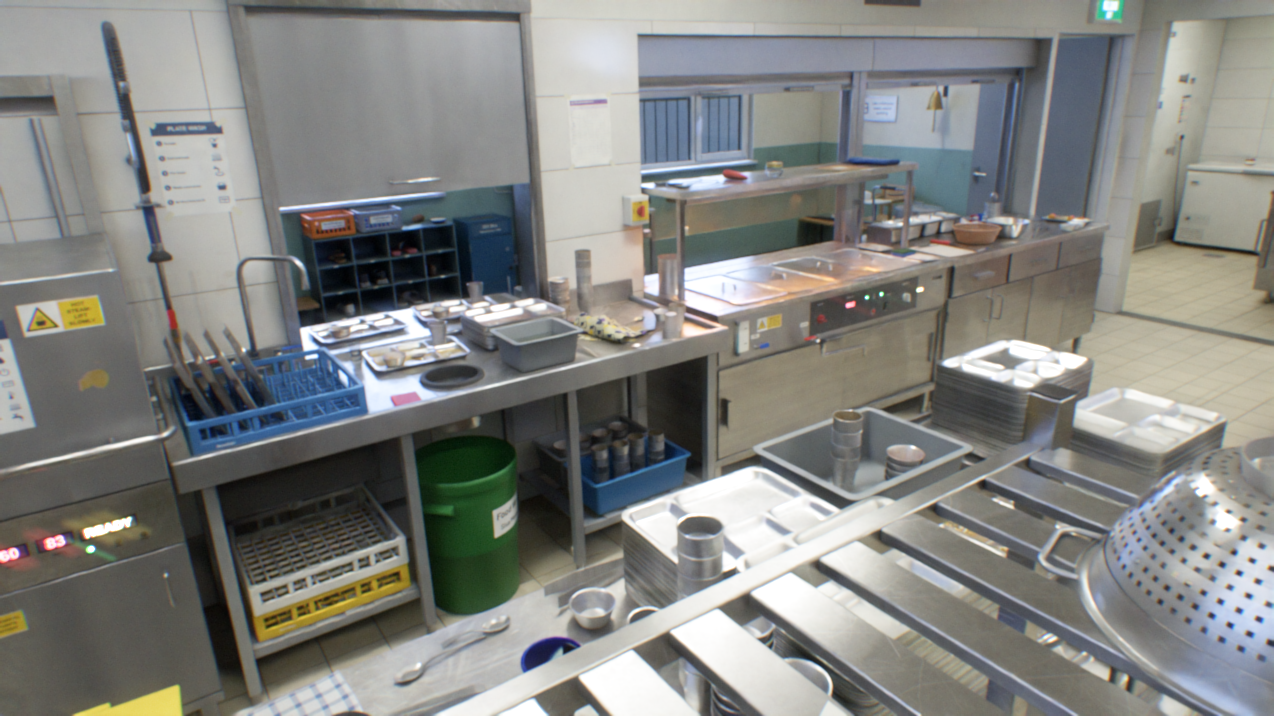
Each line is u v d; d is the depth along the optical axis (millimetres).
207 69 2584
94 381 1970
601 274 3656
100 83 2436
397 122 2944
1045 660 579
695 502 1602
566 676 577
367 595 2691
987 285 4522
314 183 2835
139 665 2209
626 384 3904
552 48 3239
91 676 2146
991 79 5101
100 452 1958
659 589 1444
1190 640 548
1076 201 6274
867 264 4207
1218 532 555
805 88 4210
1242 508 553
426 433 3360
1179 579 564
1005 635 606
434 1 2888
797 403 3866
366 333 3193
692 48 3723
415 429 2543
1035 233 4896
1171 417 1938
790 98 8056
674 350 3077
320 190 2852
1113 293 6290
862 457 2149
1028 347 2310
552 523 3540
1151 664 569
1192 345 5556
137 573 2145
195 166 2633
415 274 6174
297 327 2919
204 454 2213
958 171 7182
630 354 2959
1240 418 4385
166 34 2499
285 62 2685
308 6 2663
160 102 2535
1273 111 8291
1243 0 5227
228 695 2584
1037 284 4825
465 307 3566
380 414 2464
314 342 3171
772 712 539
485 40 3052
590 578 1638
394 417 2492
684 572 1178
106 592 2113
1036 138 5407
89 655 2129
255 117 2669
